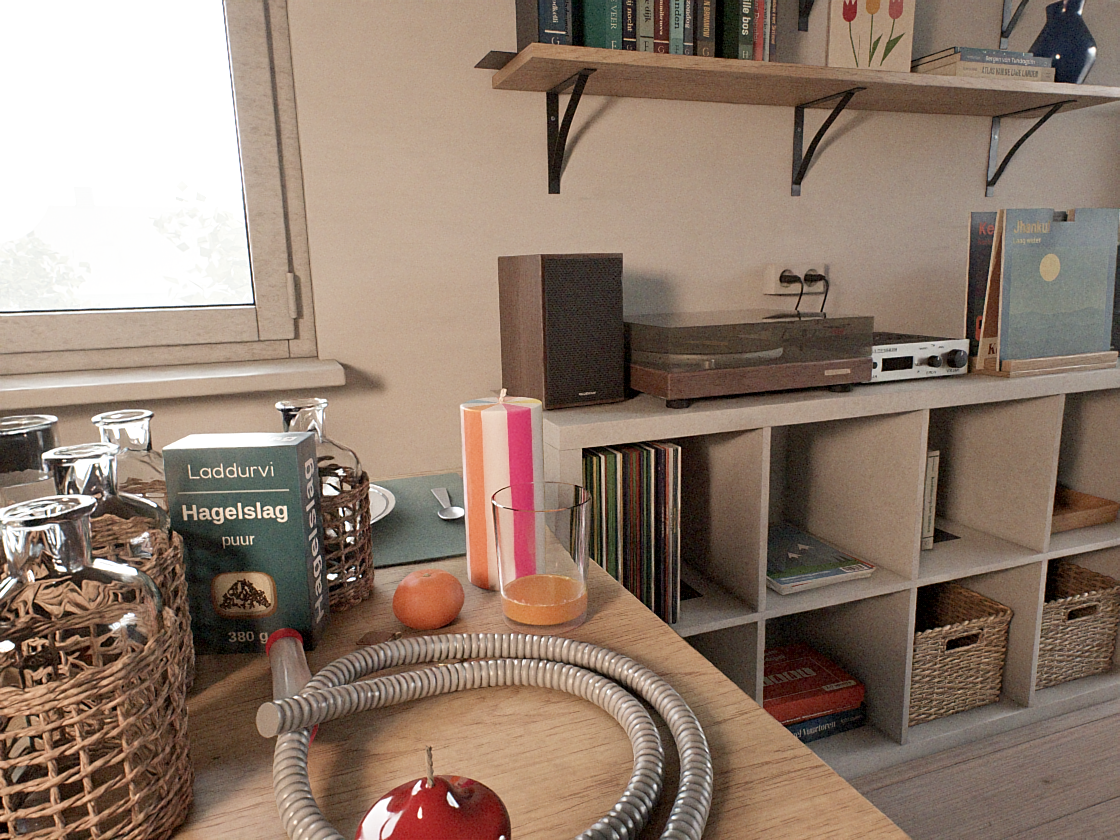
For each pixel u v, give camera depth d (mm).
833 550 1572
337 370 1271
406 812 233
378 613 586
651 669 496
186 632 479
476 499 613
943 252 1888
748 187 1661
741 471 1366
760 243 1696
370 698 420
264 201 1344
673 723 419
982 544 1657
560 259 1228
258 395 1374
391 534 751
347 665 446
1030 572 1633
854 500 1605
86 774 325
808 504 1745
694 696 465
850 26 1553
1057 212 1631
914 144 1800
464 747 421
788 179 1694
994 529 1704
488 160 1449
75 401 1143
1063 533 1713
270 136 1331
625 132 1538
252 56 1301
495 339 1515
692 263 1644
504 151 1457
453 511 808
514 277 1326
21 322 1248
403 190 1403
